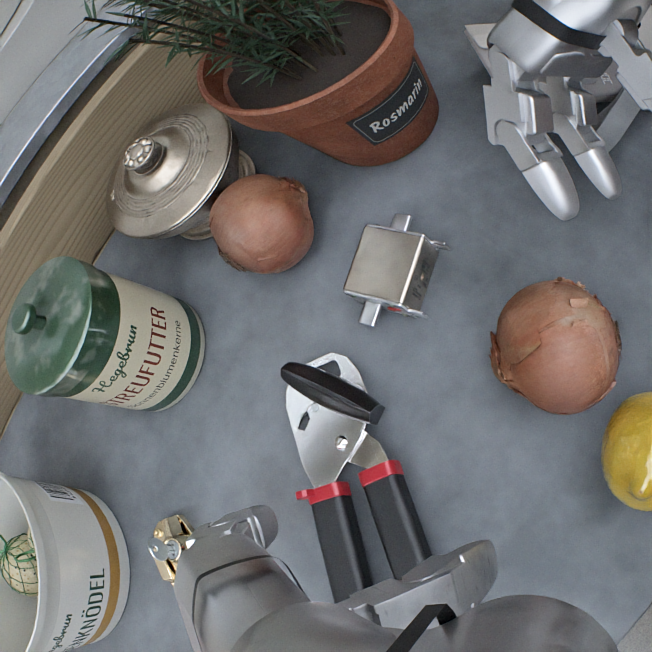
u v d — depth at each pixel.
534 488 0.390
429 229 0.430
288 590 0.231
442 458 0.420
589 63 0.236
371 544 0.440
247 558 0.239
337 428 0.442
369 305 0.431
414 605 0.243
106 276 0.437
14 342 0.443
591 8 0.189
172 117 0.462
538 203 0.392
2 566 0.549
